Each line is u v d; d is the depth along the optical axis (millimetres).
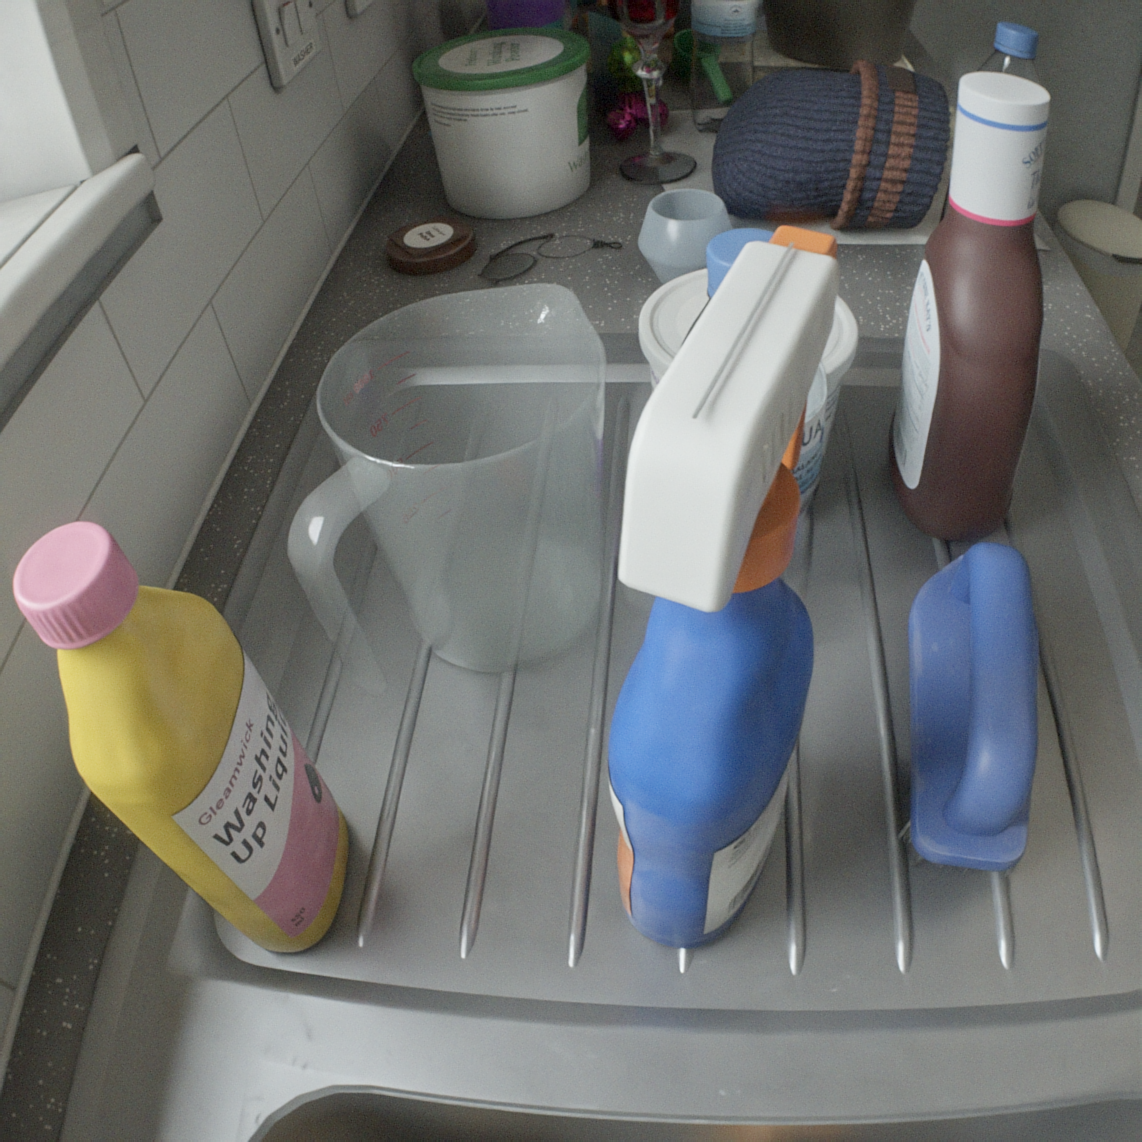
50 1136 306
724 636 237
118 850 397
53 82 351
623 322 626
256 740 298
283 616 480
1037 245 668
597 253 691
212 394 546
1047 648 427
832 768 402
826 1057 315
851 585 467
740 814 264
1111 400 541
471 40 717
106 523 440
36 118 366
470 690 446
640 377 588
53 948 365
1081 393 541
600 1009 341
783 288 197
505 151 688
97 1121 310
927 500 451
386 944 366
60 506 400
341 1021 340
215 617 284
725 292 198
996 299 370
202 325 526
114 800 253
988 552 366
